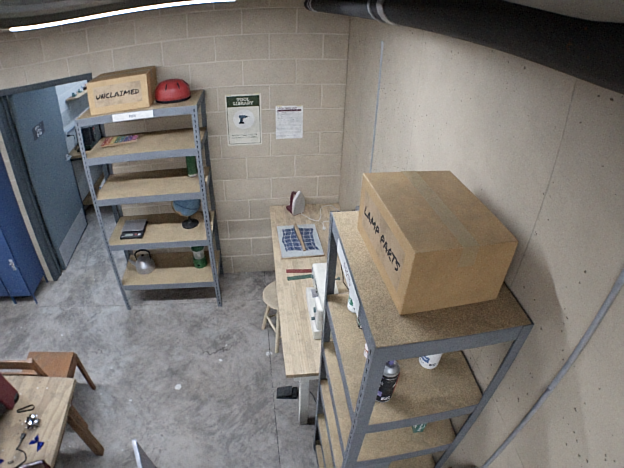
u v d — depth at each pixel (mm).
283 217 3334
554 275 858
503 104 1015
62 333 3086
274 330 3059
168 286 3304
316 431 2295
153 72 2539
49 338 3017
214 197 3382
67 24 2299
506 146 1032
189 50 2622
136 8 1098
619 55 288
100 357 2925
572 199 776
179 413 2587
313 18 2608
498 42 507
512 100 967
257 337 3229
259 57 2737
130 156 2579
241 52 2695
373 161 2400
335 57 2808
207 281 3332
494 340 947
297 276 2716
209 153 3121
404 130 1838
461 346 935
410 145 1781
